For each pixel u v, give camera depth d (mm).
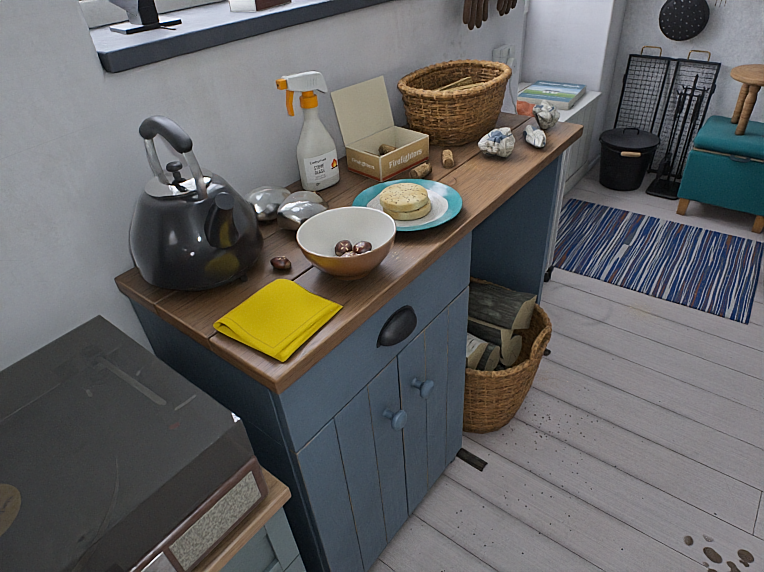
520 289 1568
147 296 768
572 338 1769
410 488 1154
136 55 733
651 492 1291
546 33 2573
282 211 849
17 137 661
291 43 963
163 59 767
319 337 666
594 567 1154
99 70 714
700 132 2214
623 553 1174
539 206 1376
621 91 2645
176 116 829
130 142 784
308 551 977
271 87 961
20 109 653
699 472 1325
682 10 2274
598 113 2675
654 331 1768
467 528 1252
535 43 2634
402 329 816
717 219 2338
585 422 1482
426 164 1035
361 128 1083
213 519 591
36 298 748
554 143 1142
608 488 1309
